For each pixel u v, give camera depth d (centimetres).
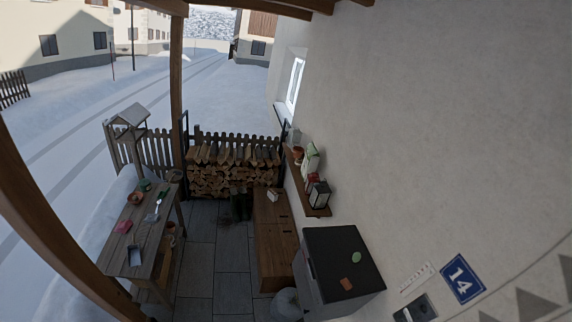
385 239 84.3
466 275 44.3
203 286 176.2
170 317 141.4
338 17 134.5
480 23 39.7
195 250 208.5
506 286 32.5
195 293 167.7
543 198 27.8
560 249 22.7
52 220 49.1
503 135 38.1
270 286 176.2
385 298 77.2
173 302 153.7
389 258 79.8
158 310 142.9
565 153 23.5
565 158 23.5
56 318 90.4
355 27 112.0
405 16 70.2
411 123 73.3
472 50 44.2
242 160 247.2
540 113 28.4
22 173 36.9
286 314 139.6
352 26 115.5
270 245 187.6
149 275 104.1
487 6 36.2
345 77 127.3
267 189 257.6
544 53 25.3
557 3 19.6
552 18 21.6
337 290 74.7
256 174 263.6
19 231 38.7
